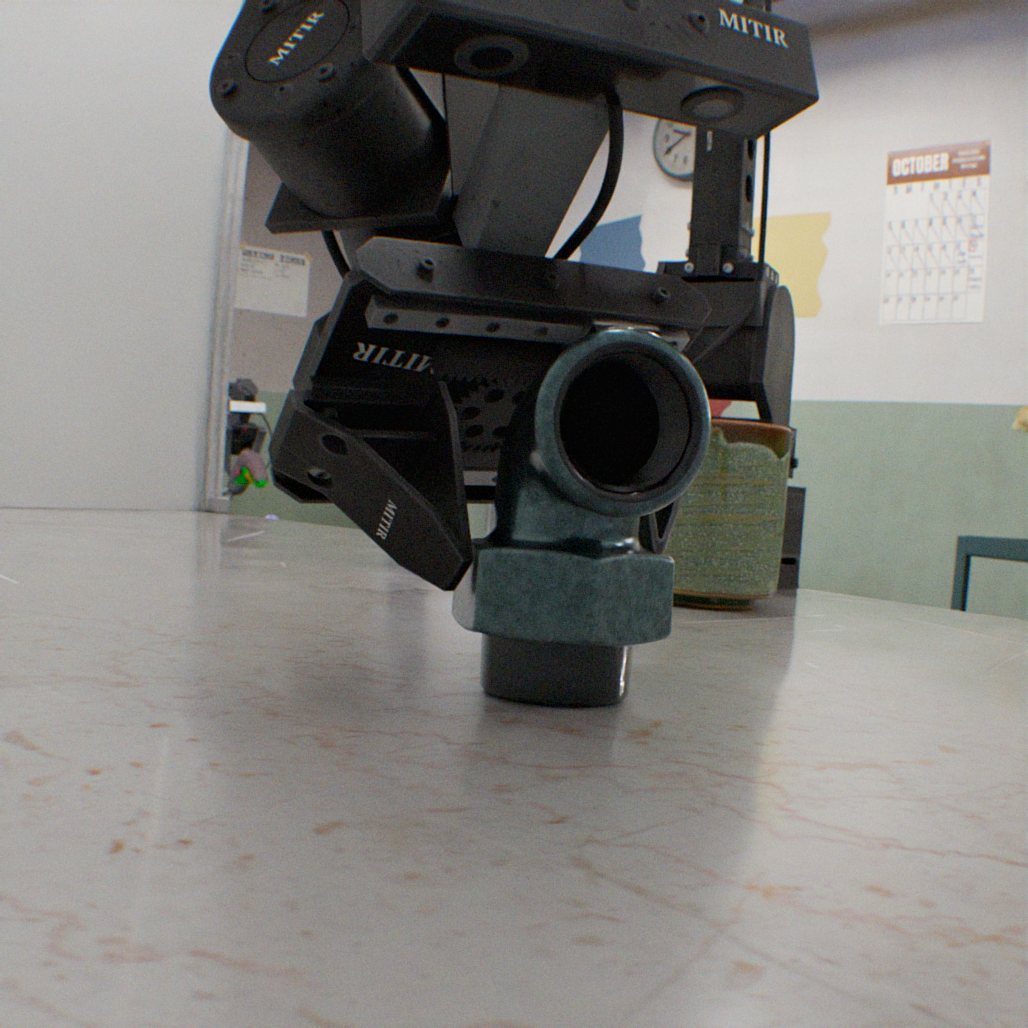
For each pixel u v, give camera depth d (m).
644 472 0.288
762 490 0.566
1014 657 0.469
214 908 0.144
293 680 0.308
